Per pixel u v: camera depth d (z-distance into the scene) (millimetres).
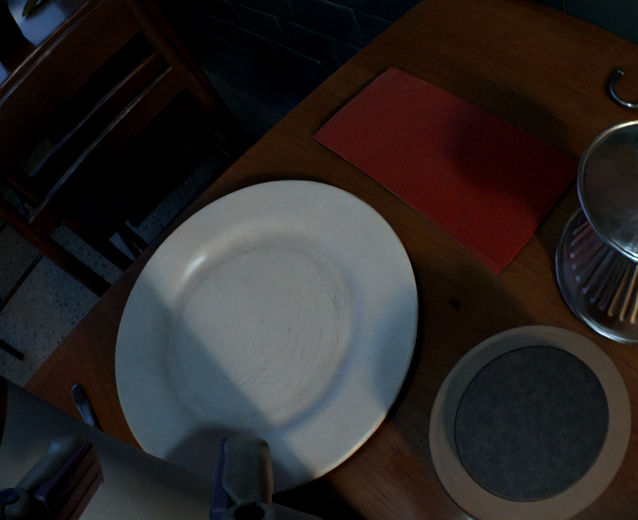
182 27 1714
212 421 345
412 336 316
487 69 433
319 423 311
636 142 245
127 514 142
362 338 332
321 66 1086
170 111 1089
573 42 415
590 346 233
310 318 360
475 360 253
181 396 364
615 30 406
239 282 397
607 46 399
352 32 853
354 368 323
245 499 97
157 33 722
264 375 349
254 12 1110
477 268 345
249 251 409
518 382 232
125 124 759
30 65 660
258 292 386
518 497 203
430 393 313
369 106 445
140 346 391
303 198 405
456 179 378
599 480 197
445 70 450
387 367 313
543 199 344
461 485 223
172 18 1719
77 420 162
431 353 327
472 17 477
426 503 278
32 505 88
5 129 626
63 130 2190
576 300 301
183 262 420
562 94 391
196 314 397
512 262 337
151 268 426
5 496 86
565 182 344
